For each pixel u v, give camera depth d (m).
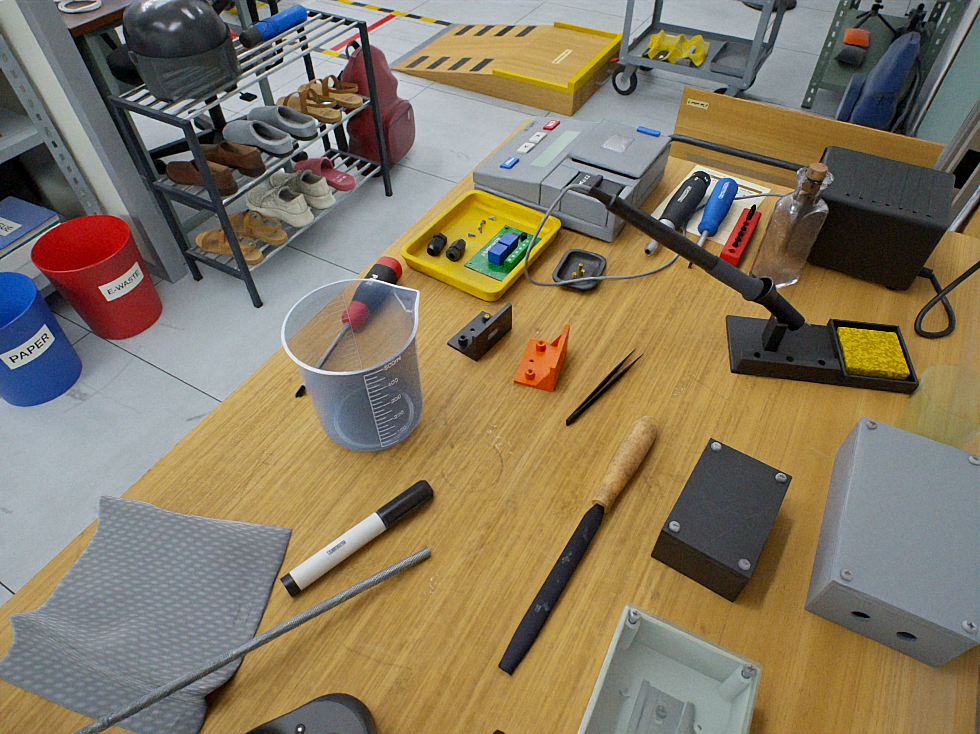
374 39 3.256
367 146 2.288
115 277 1.704
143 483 0.551
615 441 0.574
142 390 1.722
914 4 3.483
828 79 2.637
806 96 2.688
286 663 0.452
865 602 0.430
